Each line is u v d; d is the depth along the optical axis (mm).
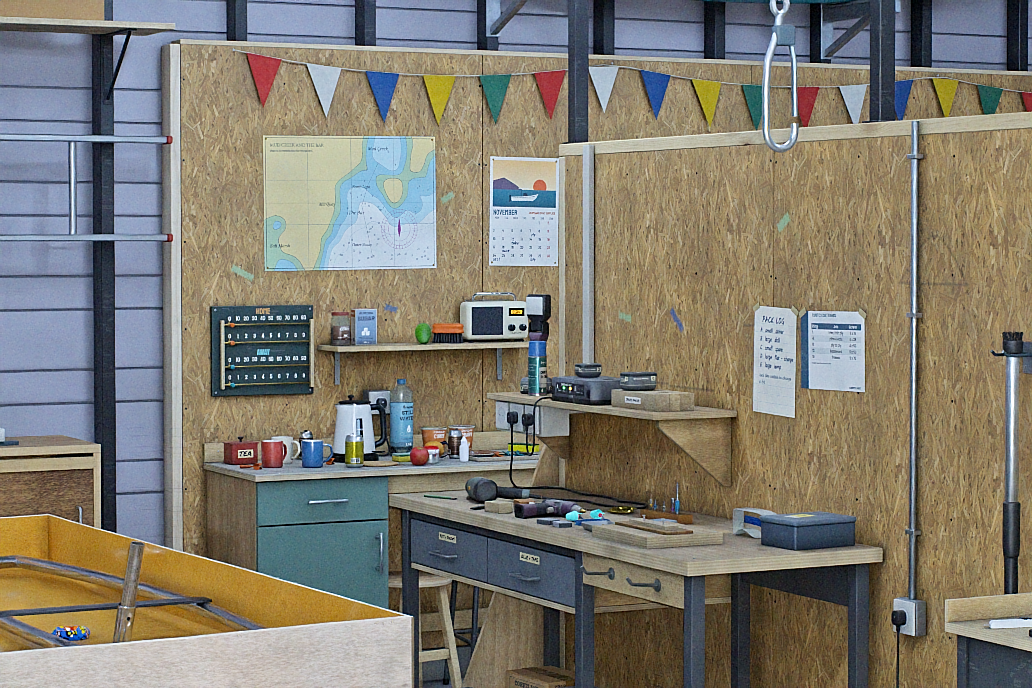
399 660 4568
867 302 6417
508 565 7039
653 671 7439
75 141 8643
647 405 6973
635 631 7532
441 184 9387
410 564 7650
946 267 6114
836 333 6542
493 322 9387
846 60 10336
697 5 9994
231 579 5278
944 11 10559
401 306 9329
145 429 8987
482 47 9502
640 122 9777
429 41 9468
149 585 5585
